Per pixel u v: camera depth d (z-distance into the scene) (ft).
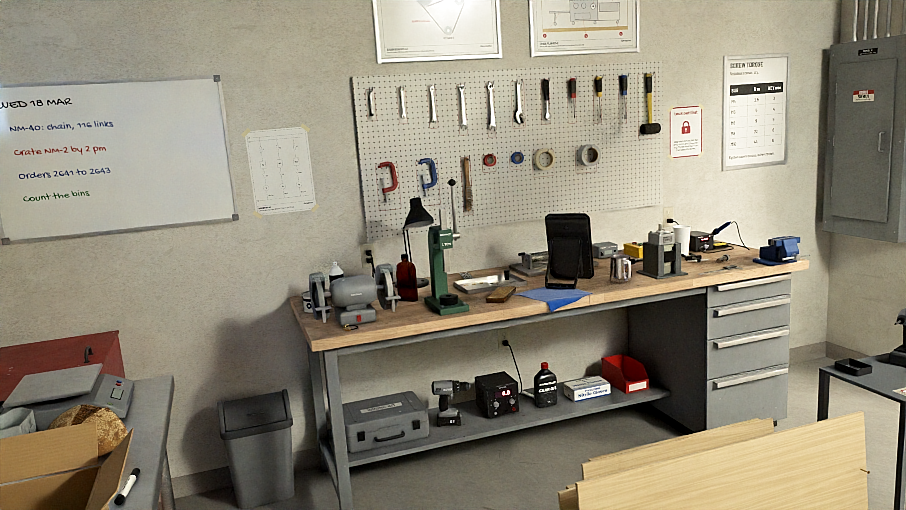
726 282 10.650
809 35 13.418
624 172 12.526
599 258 12.158
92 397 6.660
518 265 12.001
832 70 13.380
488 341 12.314
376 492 10.711
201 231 10.442
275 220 10.764
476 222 11.764
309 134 10.709
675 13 12.401
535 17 11.552
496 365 12.447
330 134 10.811
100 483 4.488
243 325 10.881
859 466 6.730
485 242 11.970
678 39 12.511
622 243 12.863
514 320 9.783
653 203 12.836
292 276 10.997
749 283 10.861
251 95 10.343
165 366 10.608
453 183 9.459
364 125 10.876
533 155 11.893
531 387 12.760
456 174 11.503
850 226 13.441
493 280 11.123
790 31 13.261
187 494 11.014
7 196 9.522
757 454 6.332
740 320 11.071
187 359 10.695
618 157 12.434
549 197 12.127
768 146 13.538
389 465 11.513
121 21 9.638
